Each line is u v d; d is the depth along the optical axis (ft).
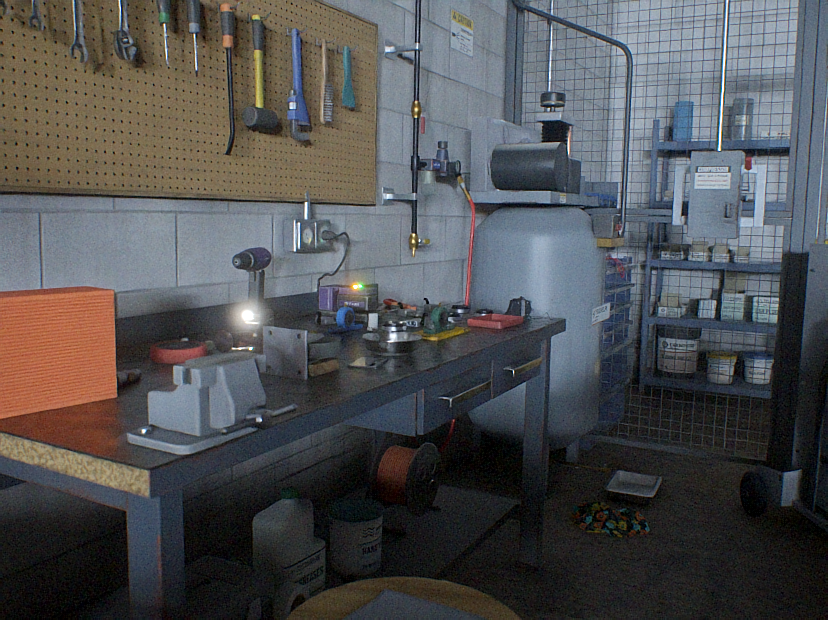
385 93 9.573
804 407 9.861
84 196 5.826
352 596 3.683
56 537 5.820
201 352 5.681
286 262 8.082
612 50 18.600
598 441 13.718
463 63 11.464
